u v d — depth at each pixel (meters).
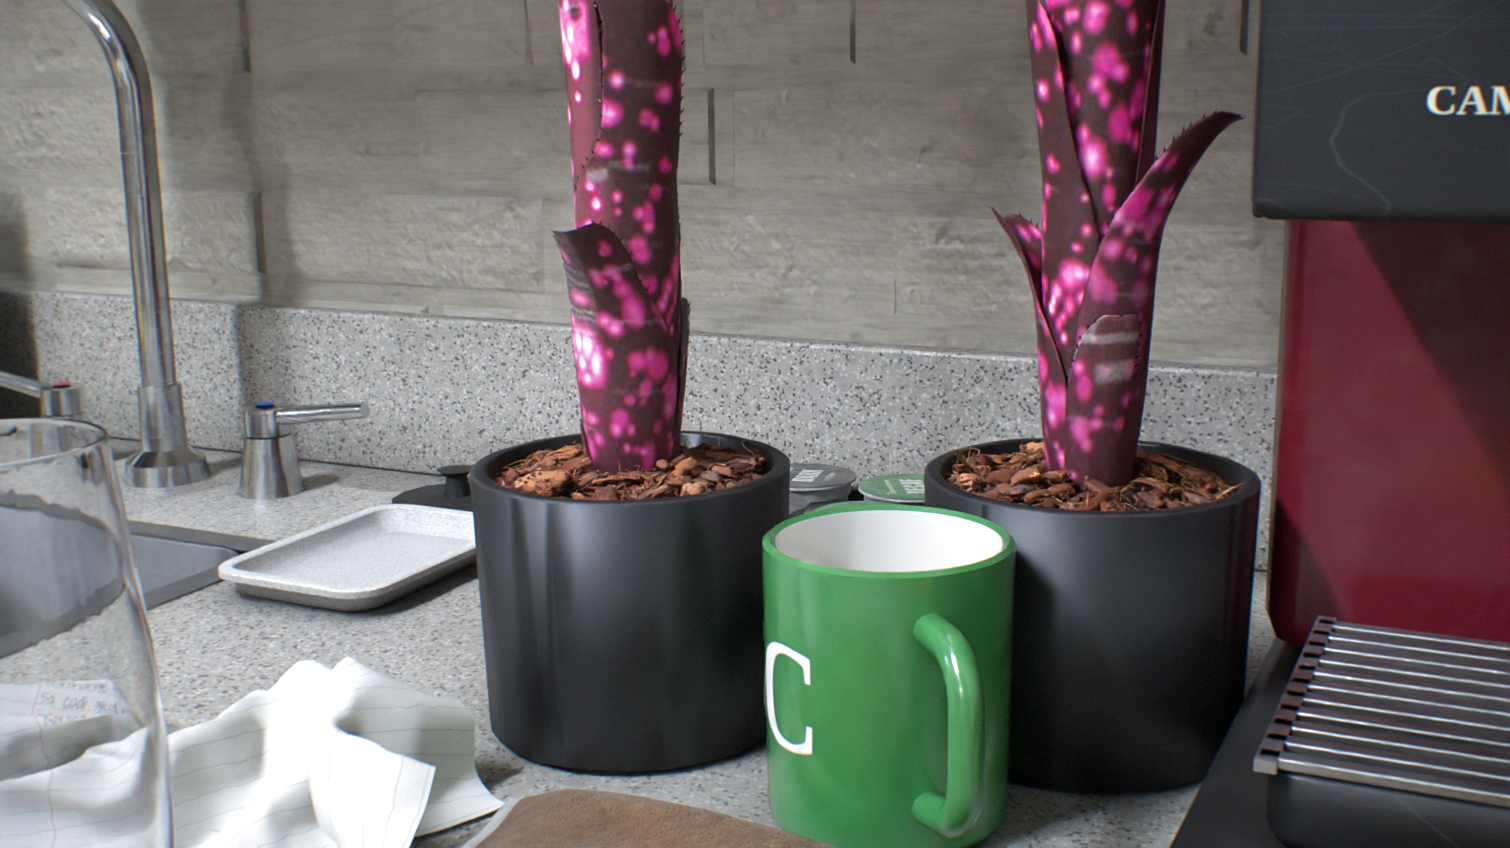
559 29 0.939
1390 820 0.435
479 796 0.554
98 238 1.128
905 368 0.865
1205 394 0.799
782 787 0.524
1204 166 0.799
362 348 1.021
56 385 1.041
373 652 0.705
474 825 0.540
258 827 0.511
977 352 0.851
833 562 0.563
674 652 0.568
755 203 0.912
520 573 0.570
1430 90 0.401
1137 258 0.556
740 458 0.619
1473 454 0.559
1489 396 0.553
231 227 1.074
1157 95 0.554
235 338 1.065
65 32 1.110
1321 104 0.412
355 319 1.019
